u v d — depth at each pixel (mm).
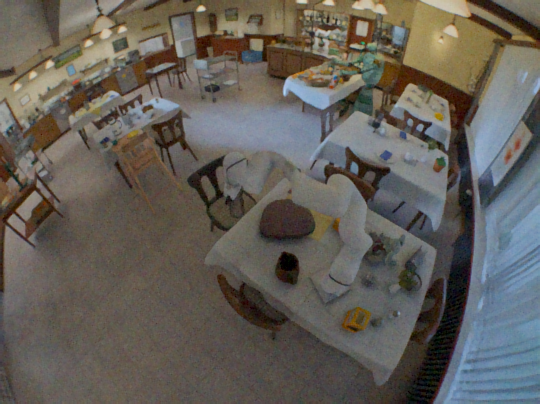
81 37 3173
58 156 3250
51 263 1674
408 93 3082
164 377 1186
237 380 1248
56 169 2930
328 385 1218
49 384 727
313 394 1174
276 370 1315
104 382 1007
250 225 1325
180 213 2286
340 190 584
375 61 2384
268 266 1151
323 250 1215
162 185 2572
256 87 4668
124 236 2050
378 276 1095
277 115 3708
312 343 1459
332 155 1999
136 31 4530
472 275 1161
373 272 1114
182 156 2955
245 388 1207
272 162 654
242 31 5797
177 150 3057
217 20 6129
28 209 2211
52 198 2122
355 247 618
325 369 1309
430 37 3029
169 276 1800
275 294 1047
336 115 3575
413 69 3807
